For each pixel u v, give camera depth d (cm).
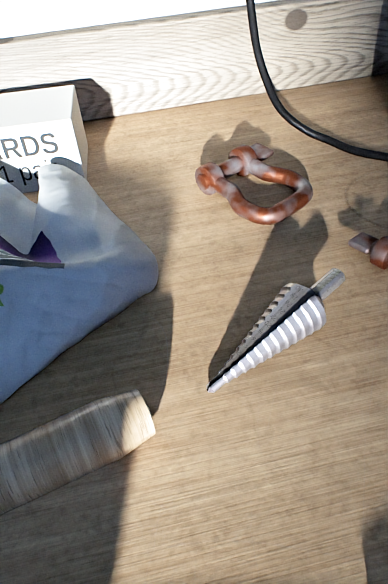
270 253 33.0
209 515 20.8
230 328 28.4
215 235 34.8
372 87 51.4
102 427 21.3
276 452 22.6
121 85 48.3
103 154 44.7
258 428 23.6
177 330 28.5
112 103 49.3
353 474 21.6
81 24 46.4
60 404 25.4
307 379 25.4
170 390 25.5
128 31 45.4
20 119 37.9
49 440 20.9
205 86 50.1
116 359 27.3
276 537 20.0
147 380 26.1
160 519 20.8
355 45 50.7
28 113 38.6
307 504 20.8
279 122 47.0
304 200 35.6
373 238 31.5
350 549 19.5
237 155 39.1
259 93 51.9
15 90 46.6
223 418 24.1
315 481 21.5
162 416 24.4
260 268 32.0
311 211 36.1
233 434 23.5
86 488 22.0
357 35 50.1
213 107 50.5
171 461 22.7
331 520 20.3
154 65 47.8
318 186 38.5
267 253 33.0
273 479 21.7
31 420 24.8
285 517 20.5
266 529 20.2
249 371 26.1
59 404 25.4
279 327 25.5
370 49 51.3
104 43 45.7
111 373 26.6
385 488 21.1
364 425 23.3
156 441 23.5
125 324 29.2
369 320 28.1
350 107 48.3
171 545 20.0
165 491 21.7
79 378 26.5
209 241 34.4
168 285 31.4
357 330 27.6
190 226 35.8
